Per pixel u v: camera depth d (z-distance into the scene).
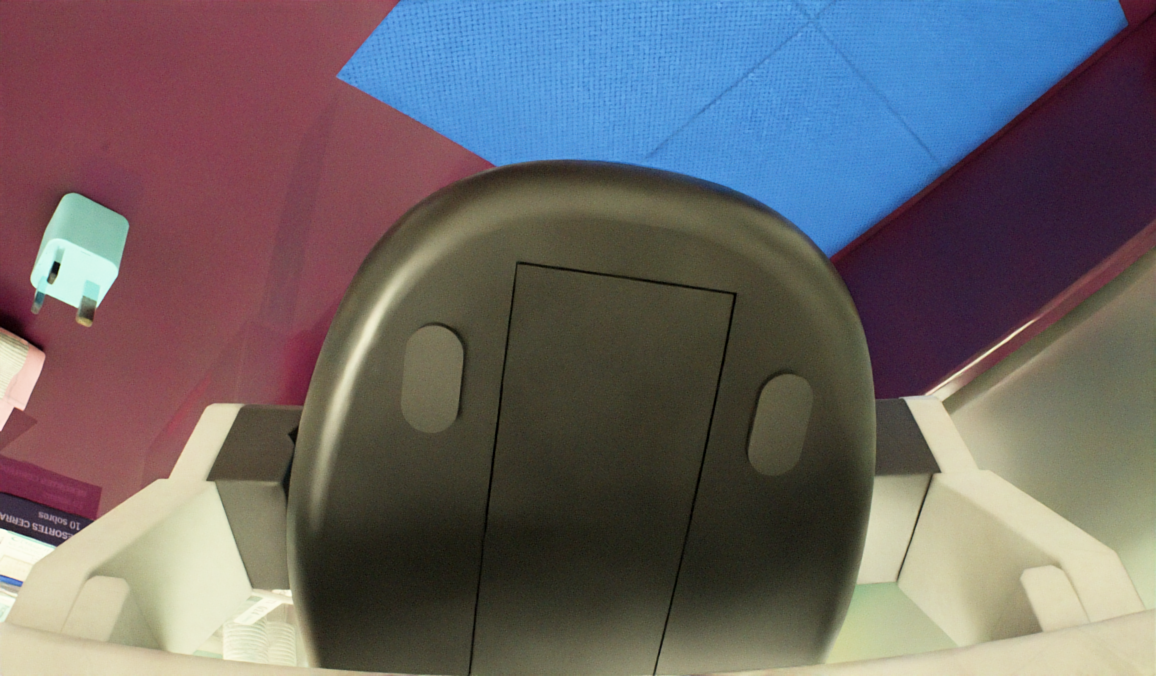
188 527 0.085
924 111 0.381
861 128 0.384
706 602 0.083
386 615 0.083
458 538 0.081
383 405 0.077
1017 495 0.083
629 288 0.075
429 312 0.075
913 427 0.095
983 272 0.390
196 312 0.401
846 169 0.405
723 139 0.378
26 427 0.443
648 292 0.075
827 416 0.078
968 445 0.396
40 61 0.270
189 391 0.447
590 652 0.084
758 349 0.076
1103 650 0.054
